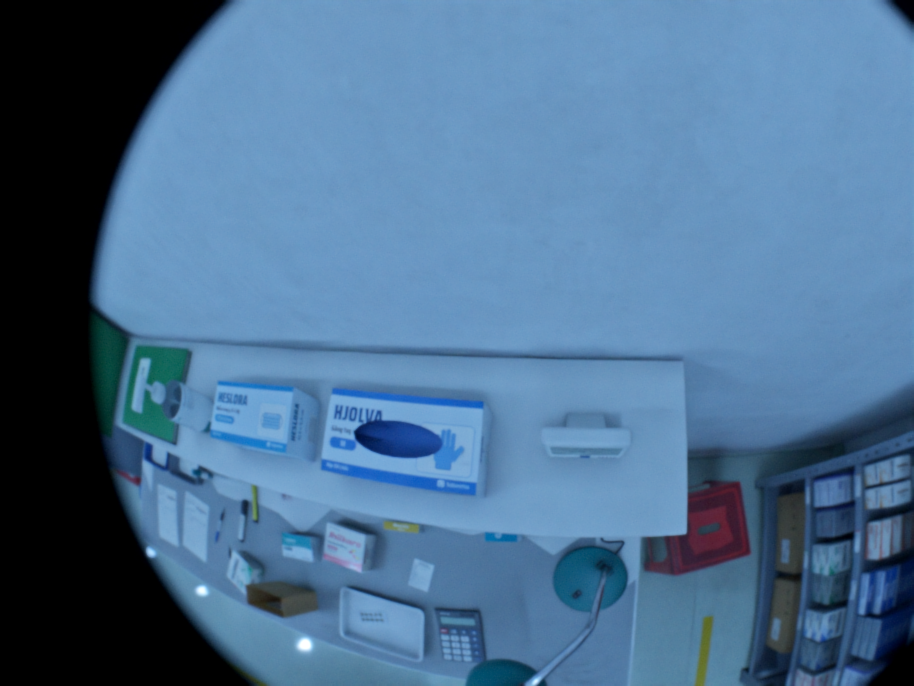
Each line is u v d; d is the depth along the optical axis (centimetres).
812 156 25.3
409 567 87.0
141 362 62.8
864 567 81.6
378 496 55.0
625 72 21.4
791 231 33.9
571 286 45.4
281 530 89.1
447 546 89.4
